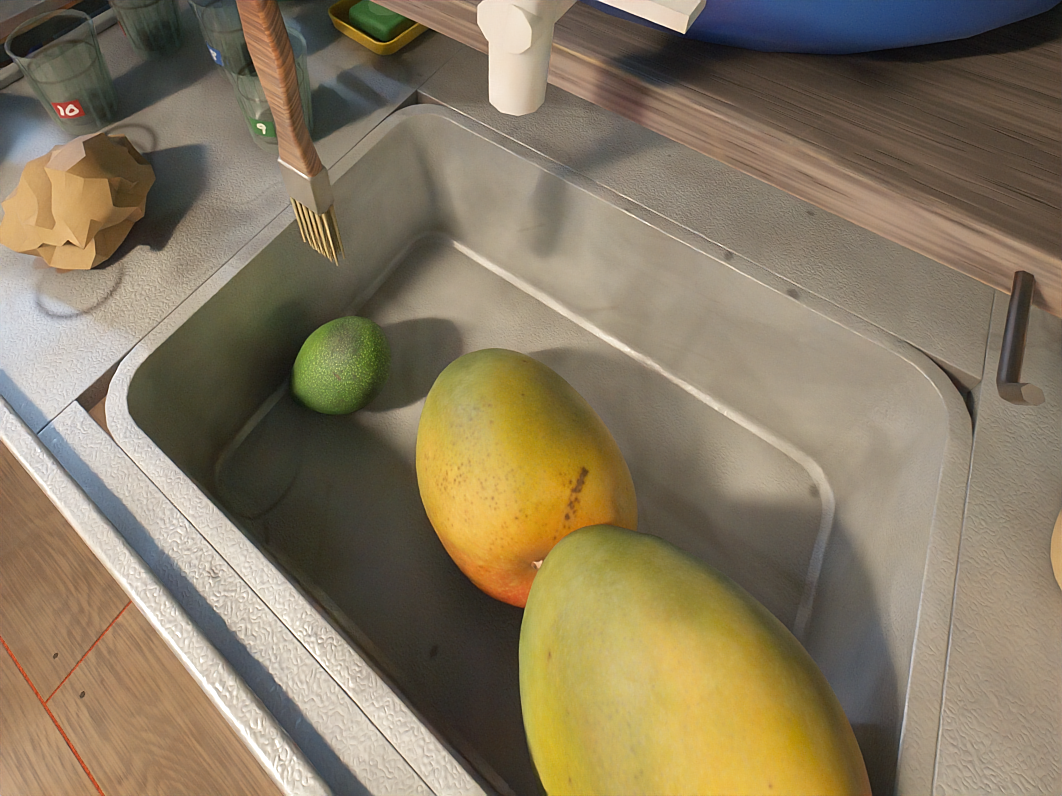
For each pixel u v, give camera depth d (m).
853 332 0.435
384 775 0.291
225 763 0.818
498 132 0.563
